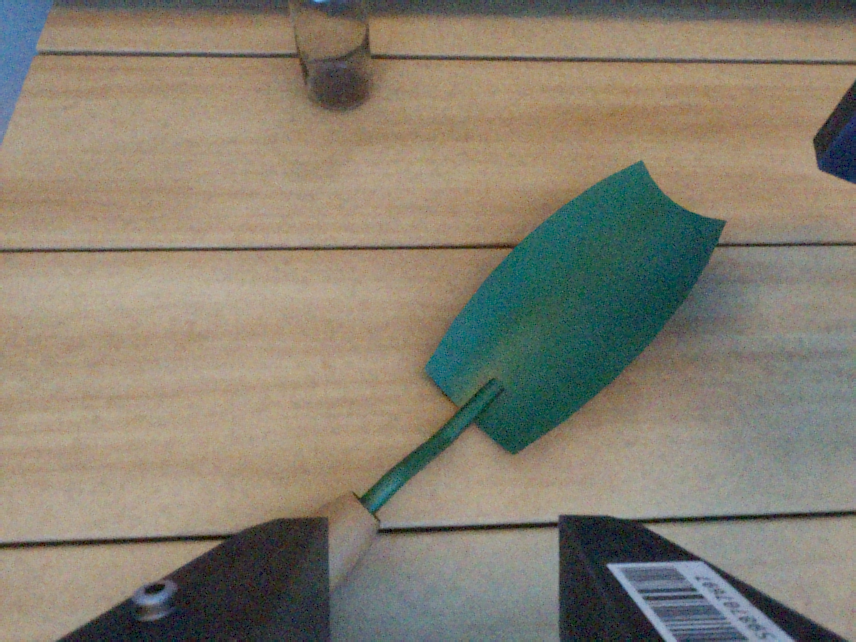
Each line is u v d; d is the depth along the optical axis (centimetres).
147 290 26.9
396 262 28.2
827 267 29.4
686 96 34.2
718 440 25.2
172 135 31.0
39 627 20.9
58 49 33.4
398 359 26.1
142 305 26.6
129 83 32.4
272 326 26.5
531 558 22.7
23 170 29.5
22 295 26.5
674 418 25.5
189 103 32.0
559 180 31.0
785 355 27.1
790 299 28.4
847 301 28.5
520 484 23.9
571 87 34.0
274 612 7.9
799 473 24.7
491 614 21.8
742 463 24.8
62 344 25.6
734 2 38.3
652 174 31.4
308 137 31.4
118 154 30.3
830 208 31.0
